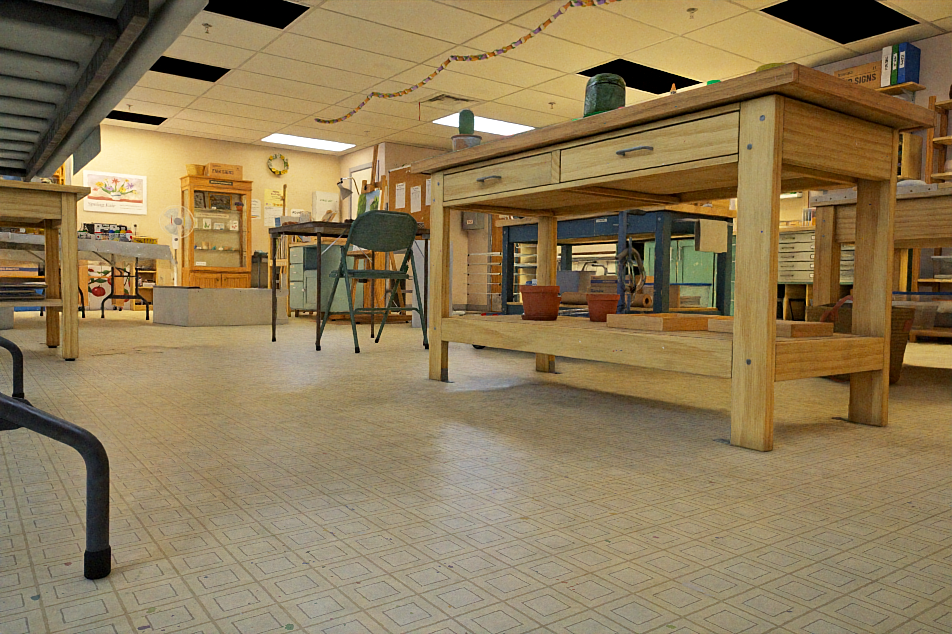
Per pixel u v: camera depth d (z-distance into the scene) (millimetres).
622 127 1971
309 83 6857
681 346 1805
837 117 1753
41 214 3179
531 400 2305
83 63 1127
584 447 1641
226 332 5233
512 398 2340
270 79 6755
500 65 6207
